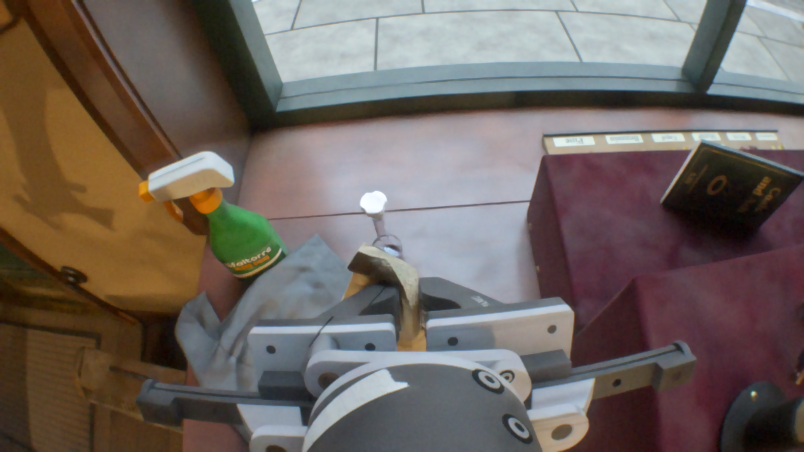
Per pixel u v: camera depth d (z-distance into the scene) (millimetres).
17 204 531
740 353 202
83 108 375
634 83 638
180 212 420
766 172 309
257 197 621
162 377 719
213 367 454
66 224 598
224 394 111
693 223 393
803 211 379
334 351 101
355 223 583
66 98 357
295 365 116
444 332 115
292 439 91
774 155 428
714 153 322
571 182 434
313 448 71
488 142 636
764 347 199
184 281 813
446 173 613
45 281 979
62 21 259
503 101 663
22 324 1104
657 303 230
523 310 118
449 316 119
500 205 578
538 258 505
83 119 390
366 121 680
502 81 655
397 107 671
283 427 94
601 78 647
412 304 176
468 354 100
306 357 103
